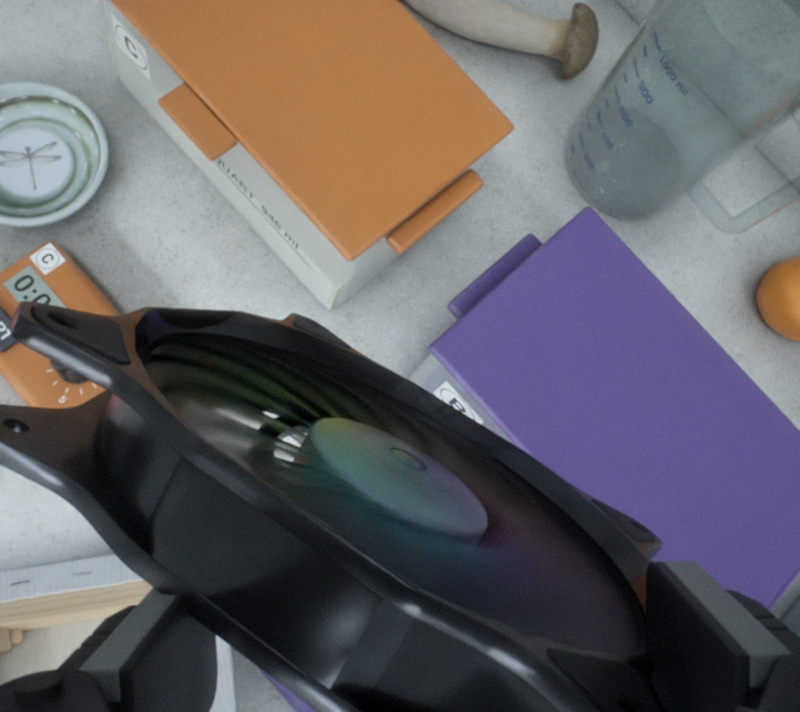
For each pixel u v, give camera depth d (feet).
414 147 1.456
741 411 1.457
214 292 1.682
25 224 1.565
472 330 1.393
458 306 1.452
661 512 1.380
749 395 1.468
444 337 1.380
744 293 1.932
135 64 1.574
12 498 1.513
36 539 1.504
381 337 1.729
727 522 1.400
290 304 1.707
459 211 1.837
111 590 1.438
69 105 1.653
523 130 1.921
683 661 0.372
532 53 1.979
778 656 0.308
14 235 1.630
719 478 1.417
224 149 1.390
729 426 1.445
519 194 1.878
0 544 1.490
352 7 1.501
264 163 1.394
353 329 1.721
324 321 1.713
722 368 1.470
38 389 1.474
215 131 1.392
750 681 0.309
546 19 1.885
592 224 1.490
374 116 1.455
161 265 1.674
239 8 1.455
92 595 1.429
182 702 0.378
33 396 1.470
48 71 1.727
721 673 0.324
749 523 1.407
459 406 1.474
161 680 0.350
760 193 2.011
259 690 1.516
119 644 0.340
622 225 1.912
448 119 1.484
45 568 1.444
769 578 1.390
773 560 1.399
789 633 0.356
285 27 1.464
